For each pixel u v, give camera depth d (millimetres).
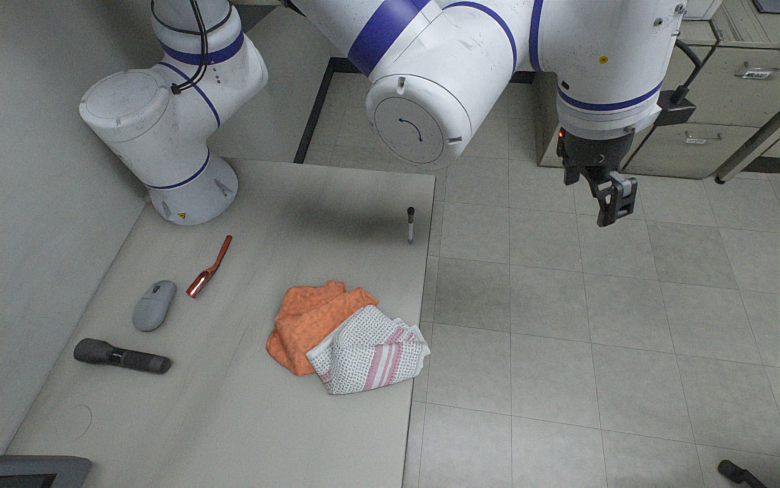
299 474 621
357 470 620
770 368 1372
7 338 643
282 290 786
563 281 1573
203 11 647
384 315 722
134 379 708
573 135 446
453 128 304
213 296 786
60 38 676
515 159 1911
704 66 1318
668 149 1650
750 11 1315
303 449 639
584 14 322
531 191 1808
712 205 1727
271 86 1517
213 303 778
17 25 607
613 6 304
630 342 1439
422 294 772
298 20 1711
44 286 696
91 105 666
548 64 376
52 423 676
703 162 1684
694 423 1295
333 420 659
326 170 943
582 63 356
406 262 806
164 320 764
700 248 1622
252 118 1393
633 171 1792
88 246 777
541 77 1984
